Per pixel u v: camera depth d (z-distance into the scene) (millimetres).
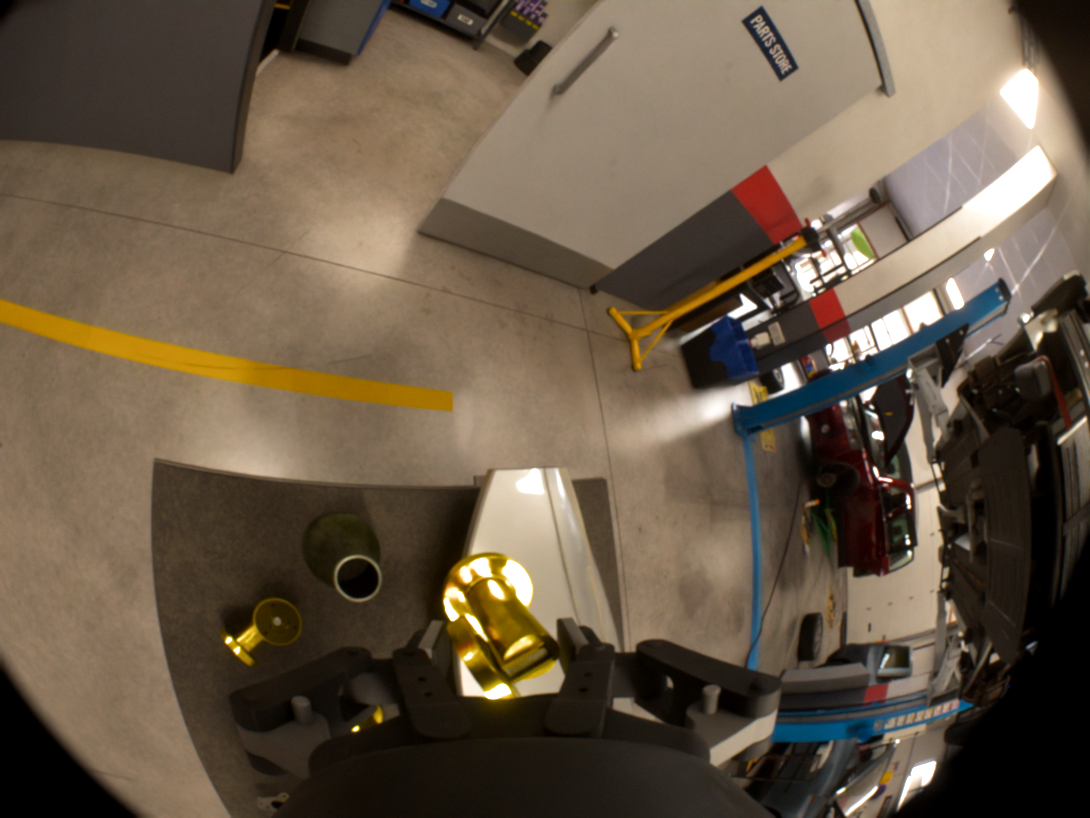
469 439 1409
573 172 1424
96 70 465
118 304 761
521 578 184
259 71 1438
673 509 1966
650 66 975
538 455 1568
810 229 1406
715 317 2777
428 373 1423
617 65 980
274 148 1359
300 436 1043
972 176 1555
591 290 2302
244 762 133
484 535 344
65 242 625
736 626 1912
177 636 187
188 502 269
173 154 986
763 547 2542
